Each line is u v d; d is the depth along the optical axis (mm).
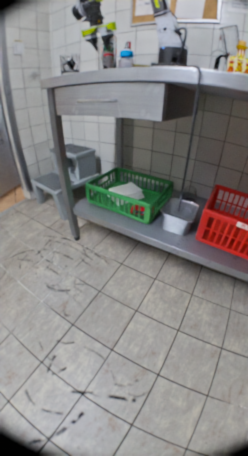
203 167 1092
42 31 923
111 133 1267
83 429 401
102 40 539
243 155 934
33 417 404
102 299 824
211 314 771
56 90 600
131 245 1119
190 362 606
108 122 1228
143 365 599
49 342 639
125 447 364
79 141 1443
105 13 777
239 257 739
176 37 402
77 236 1105
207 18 607
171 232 859
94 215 942
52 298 805
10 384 477
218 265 716
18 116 1113
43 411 428
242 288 880
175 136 1071
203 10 588
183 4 603
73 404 466
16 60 896
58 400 469
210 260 726
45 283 867
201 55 744
